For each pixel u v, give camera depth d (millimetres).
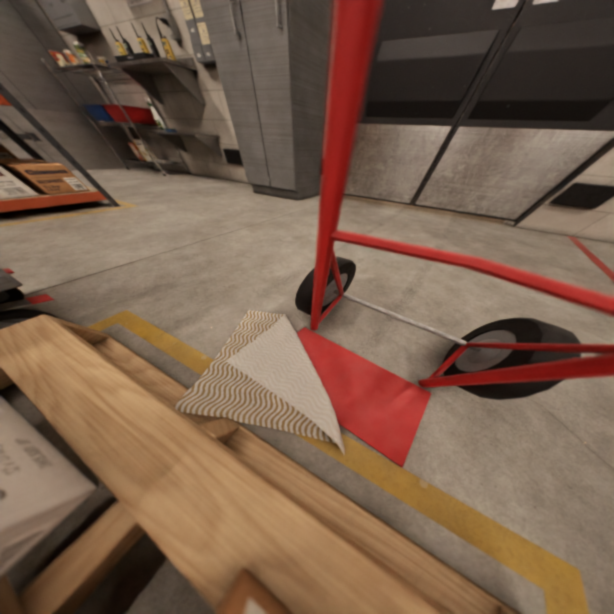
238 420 342
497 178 1266
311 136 1352
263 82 1068
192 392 369
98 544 174
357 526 250
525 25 831
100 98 2077
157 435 226
